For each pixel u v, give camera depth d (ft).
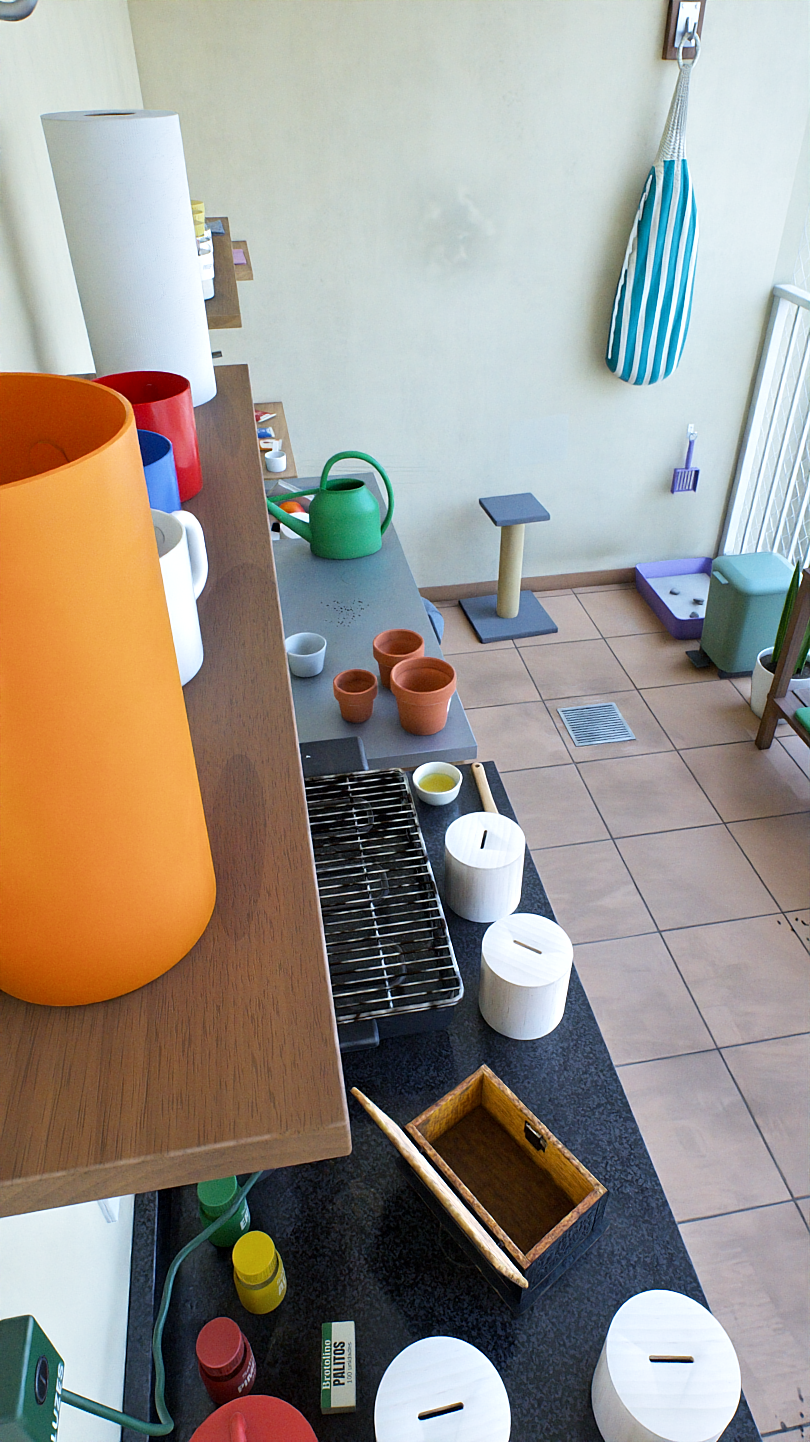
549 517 10.341
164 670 0.961
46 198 3.174
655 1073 6.483
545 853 8.204
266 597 1.895
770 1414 4.894
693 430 10.984
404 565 6.669
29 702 0.830
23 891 0.966
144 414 2.083
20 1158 0.960
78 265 2.585
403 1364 2.275
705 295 10.030
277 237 8.931
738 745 9.404
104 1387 2.160
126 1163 0.958
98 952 1.051
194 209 4.934
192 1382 2.528
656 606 11.365
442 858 4.105
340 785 4.029
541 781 8.982
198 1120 0.992
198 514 2.218
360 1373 2.542
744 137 9.146
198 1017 1.095
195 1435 2.197
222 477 2.398
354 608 6.185
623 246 9.565
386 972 3.245
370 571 6.600
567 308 9.846
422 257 9.278
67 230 2.547
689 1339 2.314
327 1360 2.522
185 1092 1.018
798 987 7.049
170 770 1.012
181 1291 2.710
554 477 11.026
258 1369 2.551
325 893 3.797
